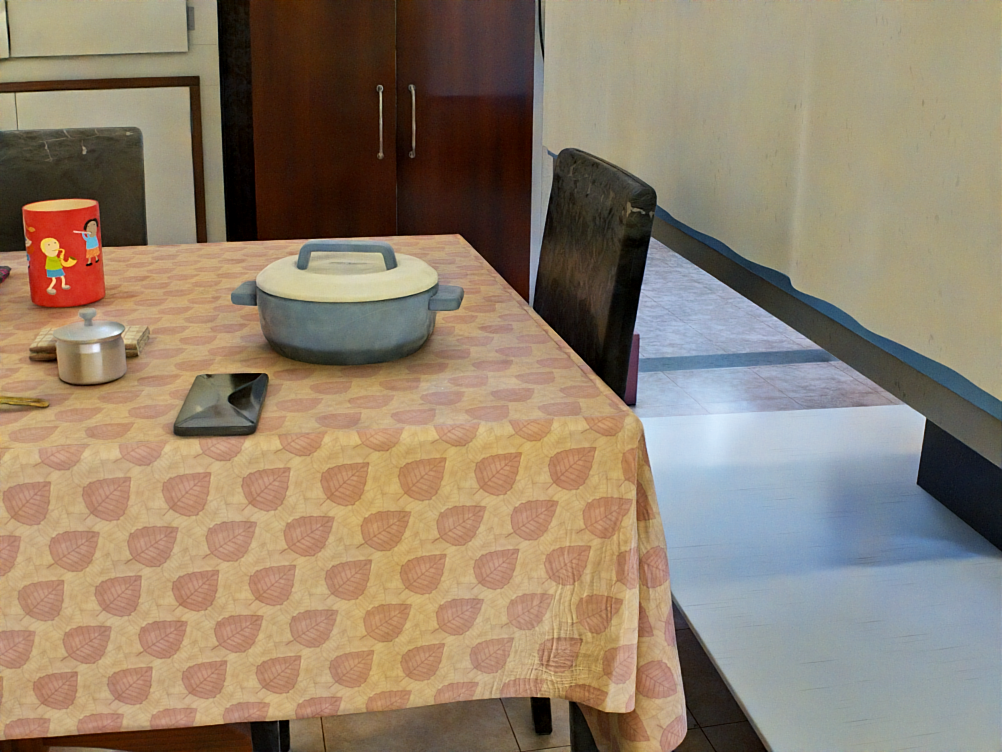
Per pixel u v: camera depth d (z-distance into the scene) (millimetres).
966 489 1987
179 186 3121
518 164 3146
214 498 946
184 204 3139
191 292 1443
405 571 1002
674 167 1479
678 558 1867
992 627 1636
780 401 3358
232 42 3463
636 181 1207
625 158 1738
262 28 2890
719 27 1297
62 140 1771
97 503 925
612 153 1767
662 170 1554
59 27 2923
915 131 874
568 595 1030
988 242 791
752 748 1732
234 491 948
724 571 1822
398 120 3040
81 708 979
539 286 1542
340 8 2906
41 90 2962
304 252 1188
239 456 939
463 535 1003
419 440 970
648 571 1043
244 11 3442
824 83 1023
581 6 1953
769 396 3402
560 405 1039
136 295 1426
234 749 1521
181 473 933
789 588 1765
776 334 4078
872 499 2099
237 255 1668
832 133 1021
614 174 1274
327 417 1000
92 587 946
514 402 1045
